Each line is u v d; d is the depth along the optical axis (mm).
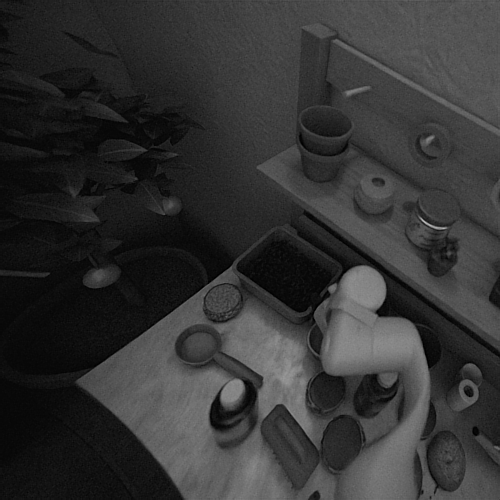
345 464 632
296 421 636
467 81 539
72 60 1039
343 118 604
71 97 723
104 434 1282
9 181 737
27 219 732
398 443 382
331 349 459
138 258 1330
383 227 600
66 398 1328
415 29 540
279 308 772
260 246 832
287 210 1060
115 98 807
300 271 856
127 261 1314
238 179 1126
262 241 830
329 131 628
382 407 632
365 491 352
